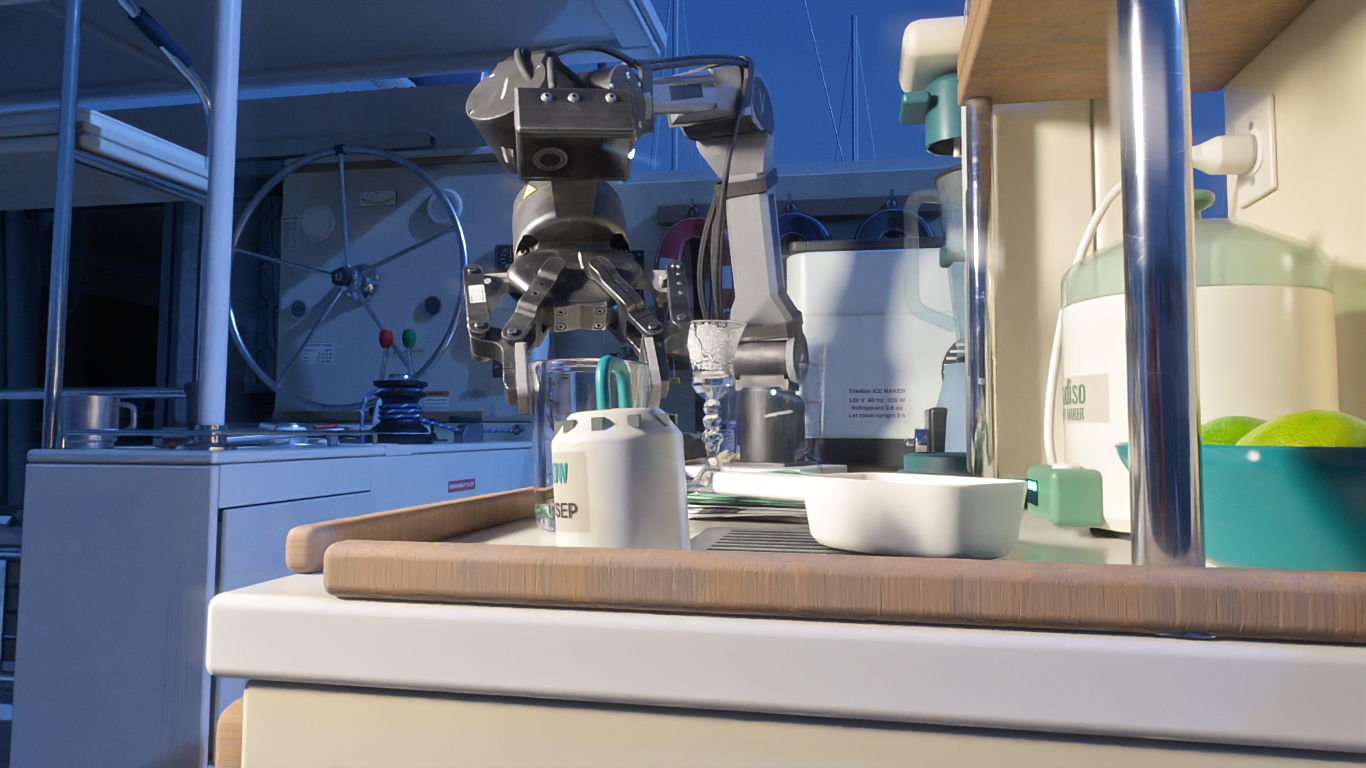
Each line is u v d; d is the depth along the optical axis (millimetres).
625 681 258
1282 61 524
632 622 259
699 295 981
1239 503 287
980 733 243
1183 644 232
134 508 1356
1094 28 518
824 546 396
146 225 4495
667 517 304
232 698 1352
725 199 857
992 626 244
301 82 3109
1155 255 247
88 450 1383
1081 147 638
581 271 534
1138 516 247
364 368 2773
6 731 2725
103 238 4780
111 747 1338
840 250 1110
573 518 302
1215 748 232
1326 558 278
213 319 1390
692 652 255
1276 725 225
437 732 272
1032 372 634
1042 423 631
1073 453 467
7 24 2732
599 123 482
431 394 2723
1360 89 443
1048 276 636
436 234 2640
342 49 2905
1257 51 548
